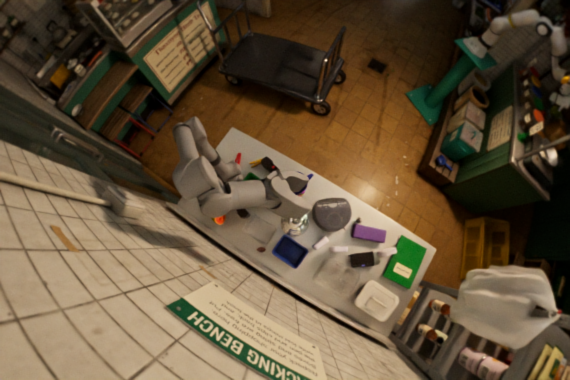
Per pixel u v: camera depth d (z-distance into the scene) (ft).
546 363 0.749
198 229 3.089
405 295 2.742
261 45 6.022
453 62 6.426
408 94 6.402
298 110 6.512
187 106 6.823
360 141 6.196
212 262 2.054
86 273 0.706
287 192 1.582
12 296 0.337
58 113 3.463
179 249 1.795
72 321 0.461
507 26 2.488
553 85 3.042
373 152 6.107
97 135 5.082
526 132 3.149
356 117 6.359
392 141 6.141
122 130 6.239
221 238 2.982
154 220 2.074
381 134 6.205
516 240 5.194
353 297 2.798
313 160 6.163
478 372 1.396
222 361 0.775
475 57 3.636
